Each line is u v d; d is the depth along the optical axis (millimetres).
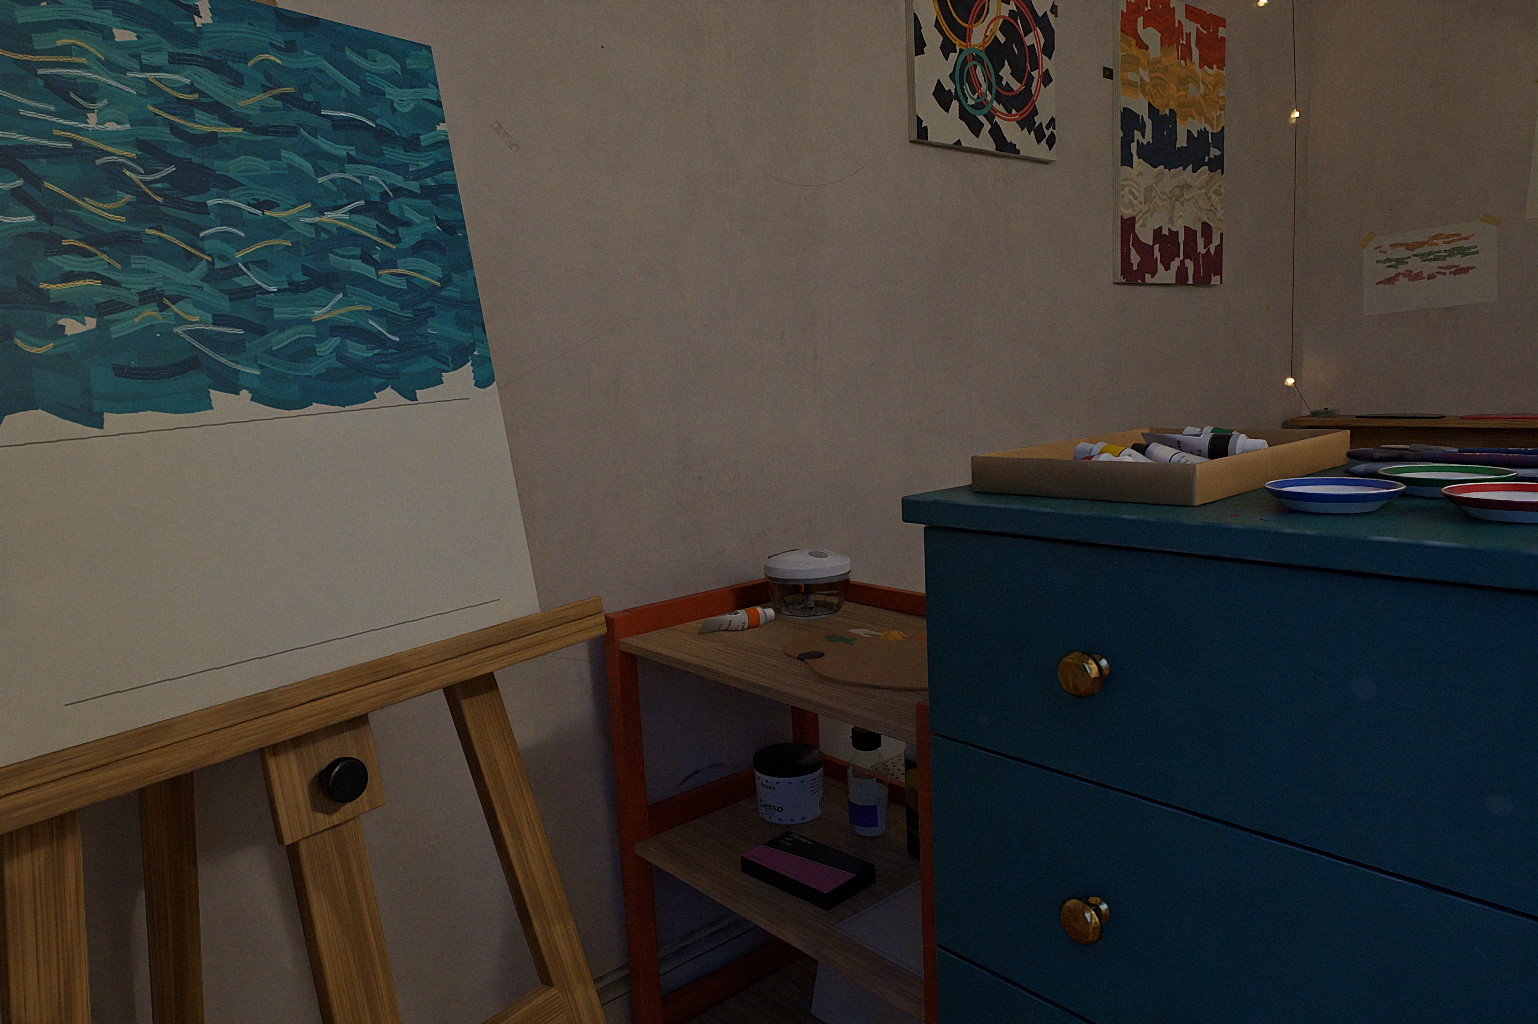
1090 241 2147
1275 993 668
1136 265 2236
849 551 1750
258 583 716
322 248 782
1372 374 2744
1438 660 570
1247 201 2586
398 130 847
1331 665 614
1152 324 2335
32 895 629
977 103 1847
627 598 1463
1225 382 2586
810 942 1152
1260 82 2581
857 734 1378
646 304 1445
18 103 632
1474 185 2517
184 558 679
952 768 856
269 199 753
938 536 833
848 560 1443
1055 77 2024
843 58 1652
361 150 817
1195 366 2479
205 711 641
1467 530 578
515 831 914
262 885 1170
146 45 696
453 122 1244
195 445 693
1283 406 2816
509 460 900
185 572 679
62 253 642
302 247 769
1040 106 1968
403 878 1278
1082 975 784
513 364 1320
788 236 1606
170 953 951
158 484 672
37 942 629
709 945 1595
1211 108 2394
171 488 678
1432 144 2571
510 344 1315
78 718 622
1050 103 1988
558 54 1327
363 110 823
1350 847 620
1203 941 702
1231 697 664
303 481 750
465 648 795
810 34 1603
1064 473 780
